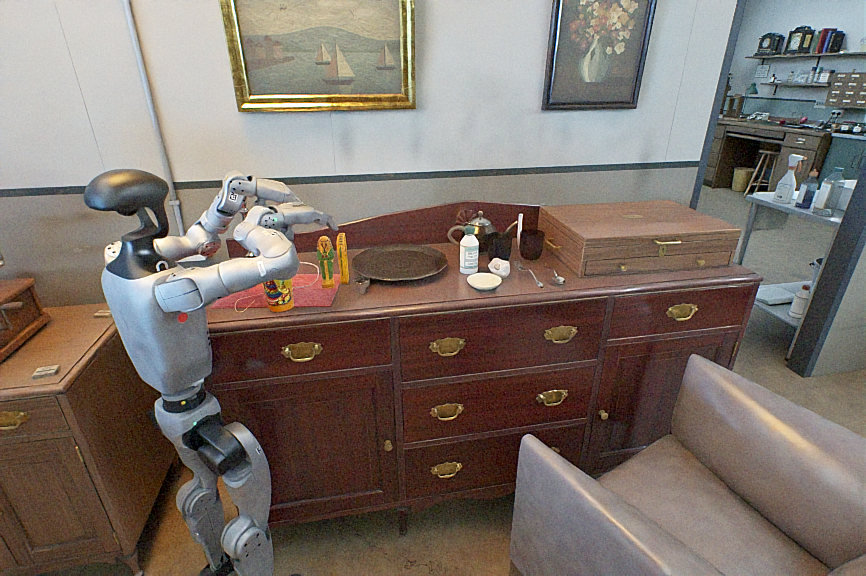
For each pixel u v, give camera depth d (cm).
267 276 91.7
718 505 114.7
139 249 92.3
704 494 117.8
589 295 132.1
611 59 155.3
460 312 126.3
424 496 152.9
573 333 136.4
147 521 167.0
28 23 123.6
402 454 143.4
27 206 141.3
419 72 147.0
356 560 153.4
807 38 545.5
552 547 102.8
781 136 531.2
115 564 152.4
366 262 146.7
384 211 163.5
